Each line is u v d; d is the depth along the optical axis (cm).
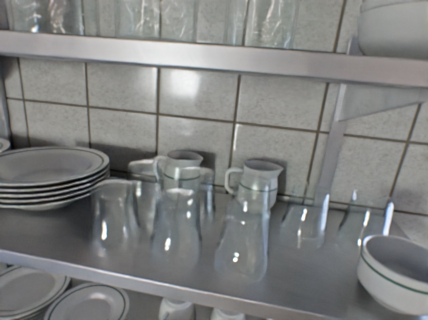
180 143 58.9
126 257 36.5
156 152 60.7
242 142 56.4
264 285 33.6
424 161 51.4
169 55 24.4
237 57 23.5
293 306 30.8
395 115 49.9
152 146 60.2
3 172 46.3
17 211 45.1
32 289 58.2
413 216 54.8
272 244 42.2
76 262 34.7
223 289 32.4
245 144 56.5
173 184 51.8
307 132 53.6
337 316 30.0
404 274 35.7
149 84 56.2
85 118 61.1
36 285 59.3
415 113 49.3
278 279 34.8
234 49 23.3
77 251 36.7
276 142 55.2
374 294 31.1
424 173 52.0
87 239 39.5
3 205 39.3
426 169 51.7
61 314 49.7
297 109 52.6
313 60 22.5
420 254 34.6
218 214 50.0
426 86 21.6
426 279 33.9
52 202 41.5
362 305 31.8
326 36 48.0
